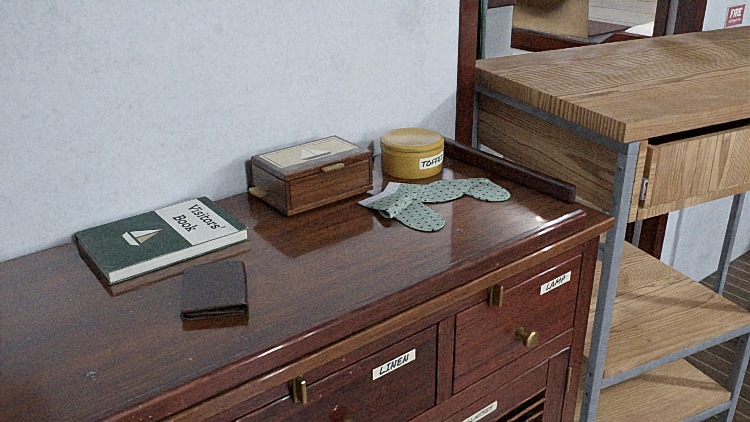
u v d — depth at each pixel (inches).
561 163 52.07
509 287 38.79
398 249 38.83
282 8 43.90
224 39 42.18
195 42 41.11
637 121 43.63
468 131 58.14
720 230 98.19
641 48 63.12
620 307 60.20
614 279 48.57
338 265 37.28
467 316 37.21
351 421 33.92
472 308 37.26
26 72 35.96
